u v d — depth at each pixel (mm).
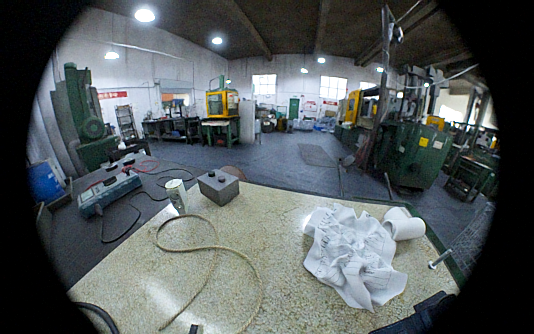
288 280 122
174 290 94
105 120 3077
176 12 3058
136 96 4158
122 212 184
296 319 79
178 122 3252
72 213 126
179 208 203
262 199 272
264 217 225
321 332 62
